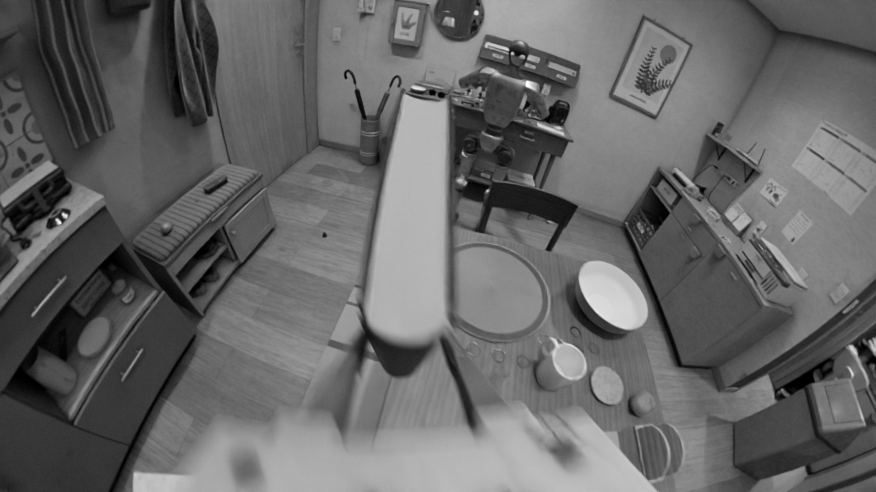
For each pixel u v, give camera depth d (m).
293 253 1.522
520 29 1.683
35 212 0.252
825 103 0.830
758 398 1.369
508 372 0.560
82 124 0.418
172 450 0.603
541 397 0.530
